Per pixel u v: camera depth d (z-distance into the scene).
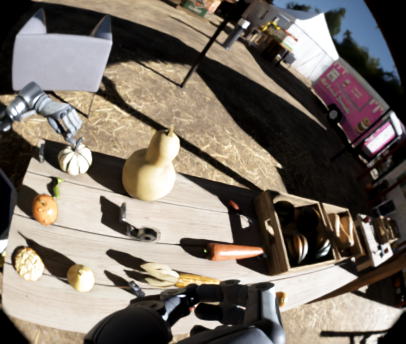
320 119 6.145
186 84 2.715
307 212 0.985
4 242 0.642
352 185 4.424
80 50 1.038
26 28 0.767
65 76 1.137
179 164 1.846
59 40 0.902
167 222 0.684
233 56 4.839
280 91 5.145
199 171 1.924
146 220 0.649
